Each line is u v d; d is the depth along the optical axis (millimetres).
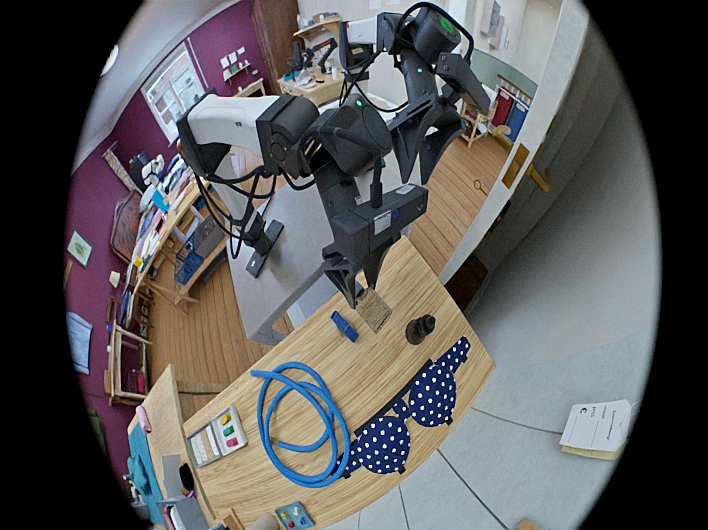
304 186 278
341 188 202
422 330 288
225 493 191
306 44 1660
